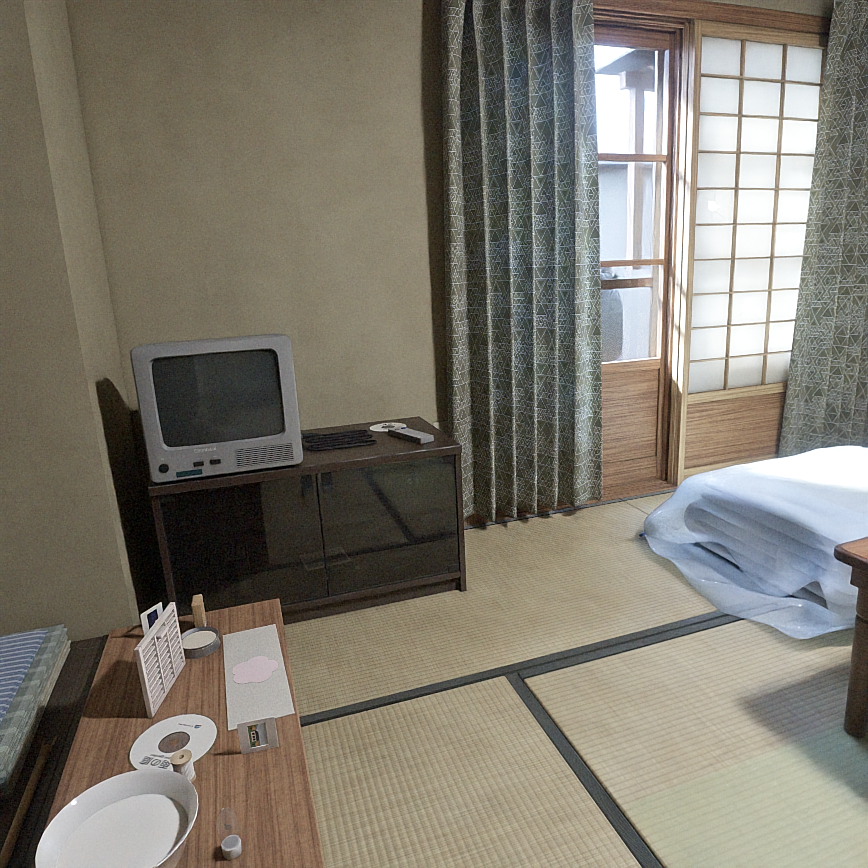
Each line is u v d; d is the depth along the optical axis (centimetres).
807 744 122.2
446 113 194.4
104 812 75.1
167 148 181.7
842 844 100.2
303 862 69.4
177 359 150.1
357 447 181.4
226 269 194.1
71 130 157.5
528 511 237.4
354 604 182.1
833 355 271.8
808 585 169.6
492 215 212.3
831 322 261.9
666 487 271.6
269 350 156.8
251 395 156.9
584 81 210.5
